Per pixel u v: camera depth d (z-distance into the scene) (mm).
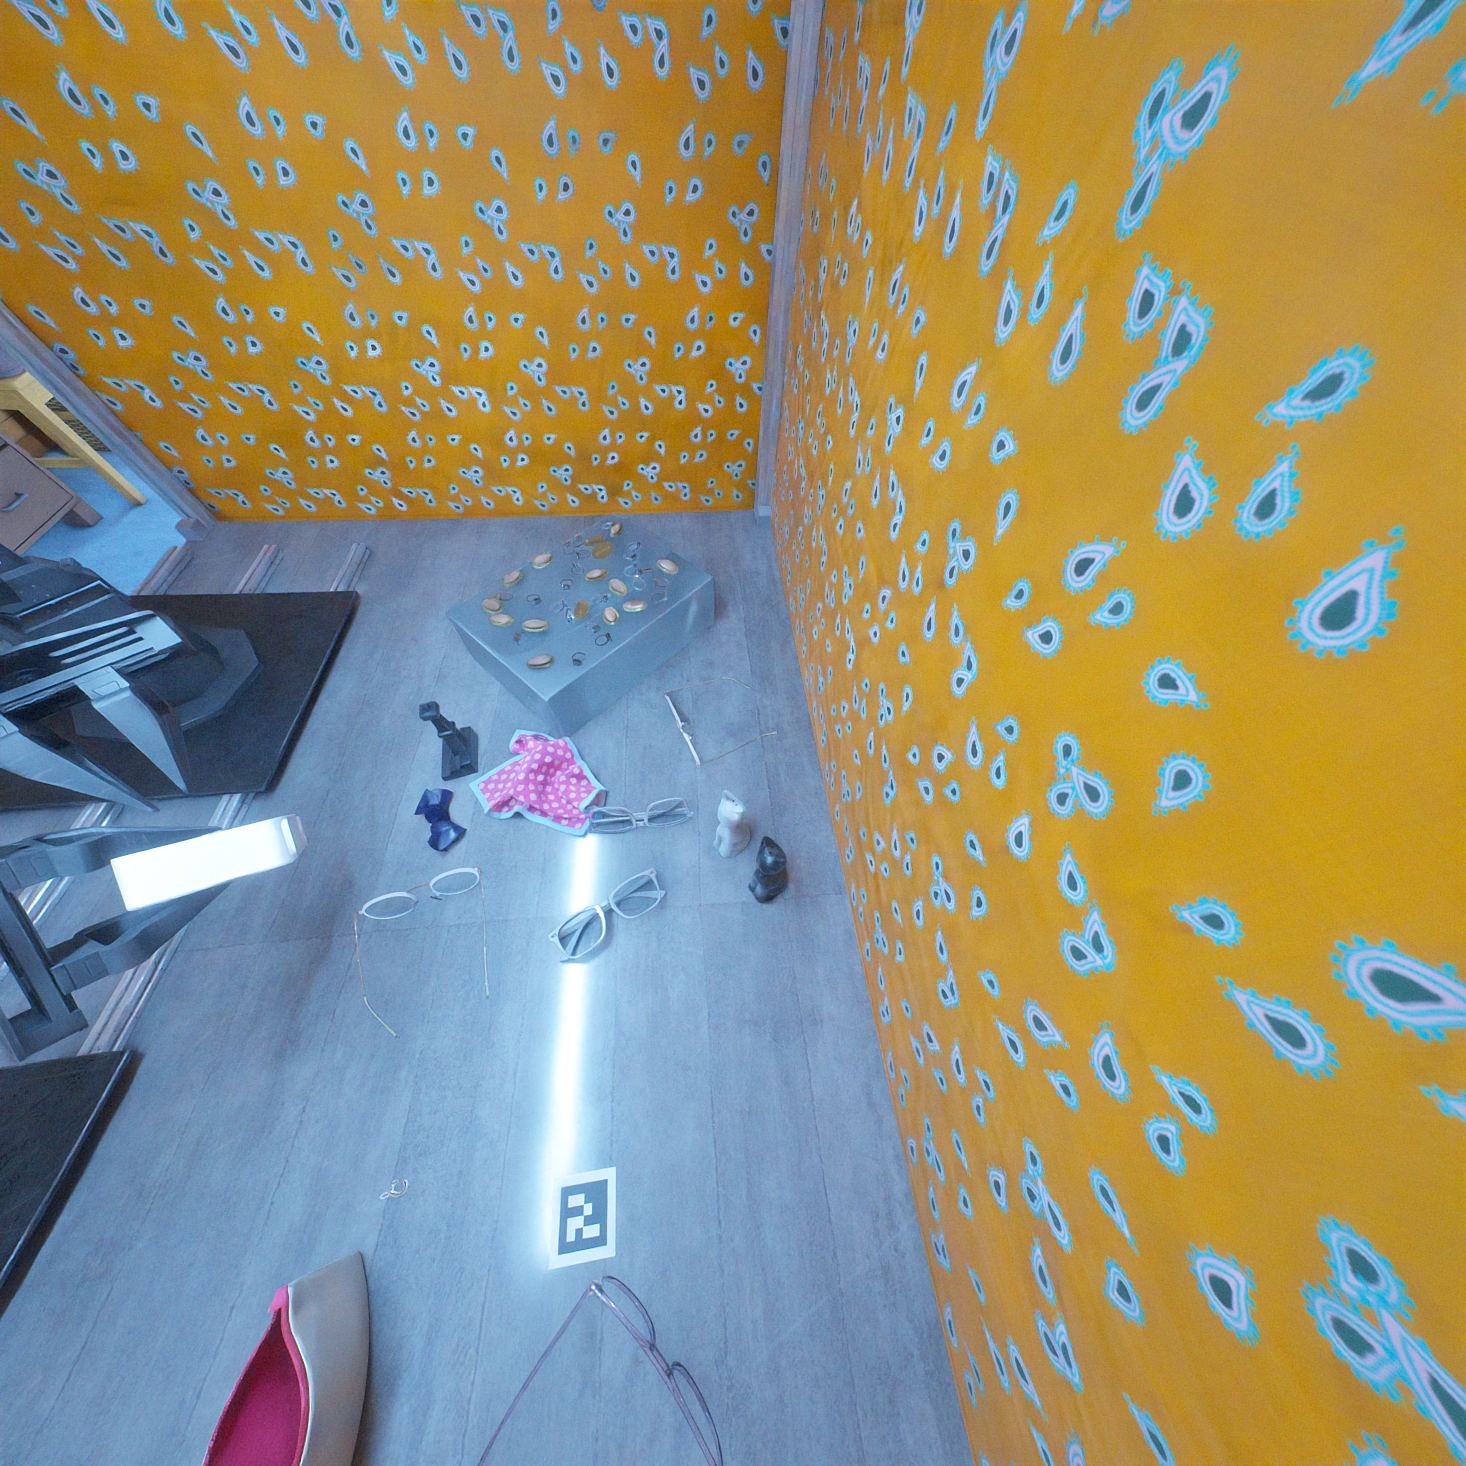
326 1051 537
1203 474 177
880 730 485
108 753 694
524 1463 404
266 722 724
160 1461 410
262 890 624
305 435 887
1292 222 154
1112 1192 239
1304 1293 169
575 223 696
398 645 841
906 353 391
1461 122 127
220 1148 498
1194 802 185
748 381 863
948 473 337
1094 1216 252
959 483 325
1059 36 239
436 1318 440
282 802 687
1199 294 178
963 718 334
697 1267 455
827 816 686
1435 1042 134
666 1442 409
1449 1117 134
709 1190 481
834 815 669
